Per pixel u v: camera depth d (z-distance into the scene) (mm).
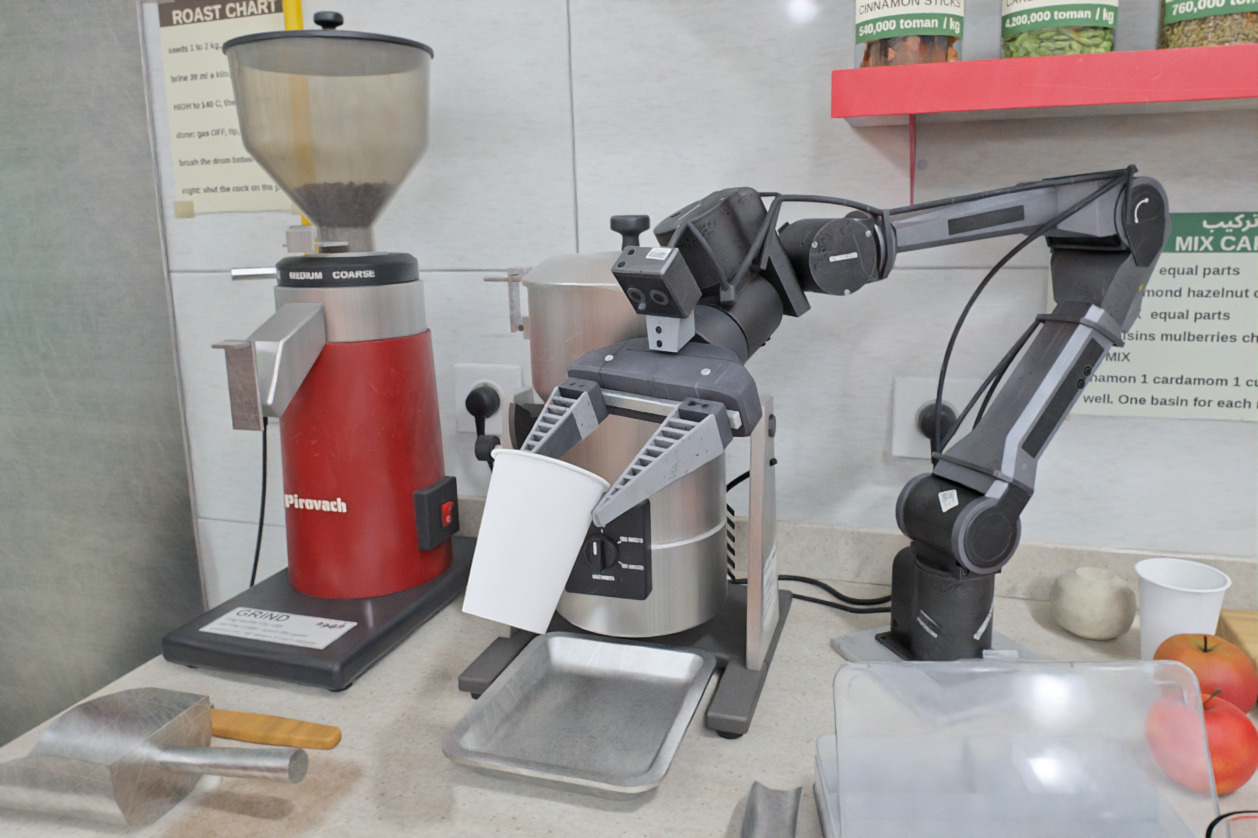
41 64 1160
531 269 786
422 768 649
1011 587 903
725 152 926
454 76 1002
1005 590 906
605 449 705
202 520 1227
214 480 1208
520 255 1016
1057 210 709
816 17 877
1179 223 812
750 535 727
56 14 1139
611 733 684
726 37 906
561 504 478
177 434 1200
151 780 589
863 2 714
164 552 1245
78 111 1156
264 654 757
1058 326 757
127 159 1145
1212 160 799
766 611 749
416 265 882
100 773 559
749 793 571
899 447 914
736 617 828
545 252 1006
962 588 726
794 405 951
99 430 1242
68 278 1210
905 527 772
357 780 636
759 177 920
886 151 880
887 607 847
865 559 943
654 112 941
